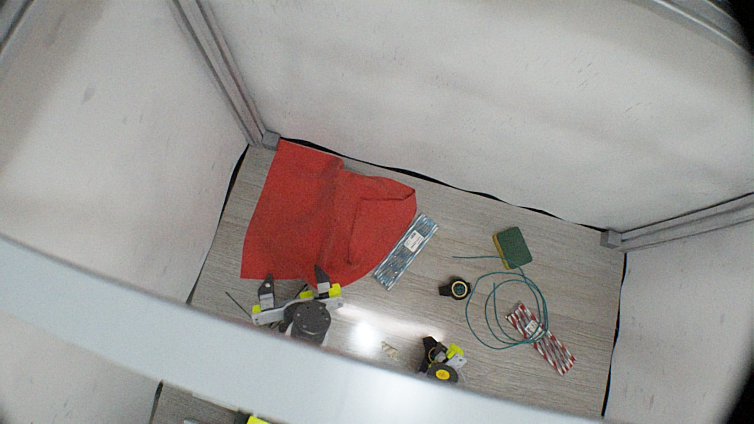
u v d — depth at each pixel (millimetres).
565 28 403
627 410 776
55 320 166
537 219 958
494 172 826
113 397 630
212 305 874
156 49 515
